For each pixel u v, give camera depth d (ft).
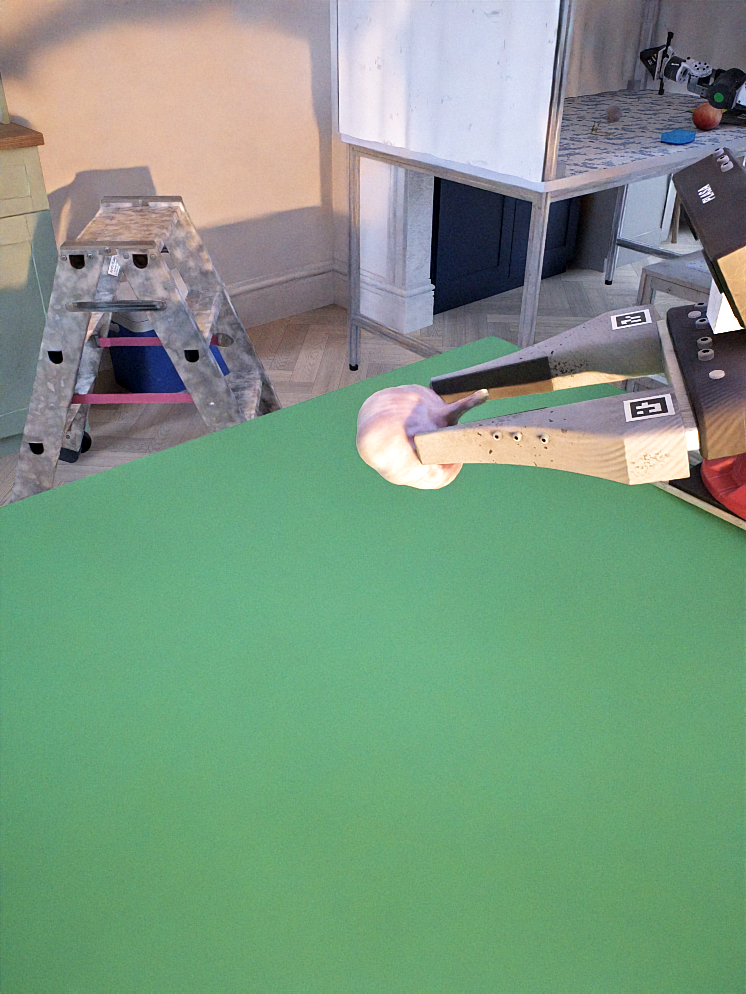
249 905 1.830
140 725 2.248
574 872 1.895
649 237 13.532
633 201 12.894
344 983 1.693
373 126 8.439
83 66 8.768
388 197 10.520
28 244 7.750
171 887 1.864
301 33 10.182
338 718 2.269
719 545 2.916
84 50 8.711
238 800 2.053
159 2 8.988
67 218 9.309
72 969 1.716
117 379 9.924
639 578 2.766
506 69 6.941
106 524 3.018
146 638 2.527
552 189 7.184
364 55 8.157
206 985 1.690
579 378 1.368
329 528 2.999
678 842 1.958
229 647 2.495
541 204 7.232
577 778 2.107
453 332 11.282
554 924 1.795
